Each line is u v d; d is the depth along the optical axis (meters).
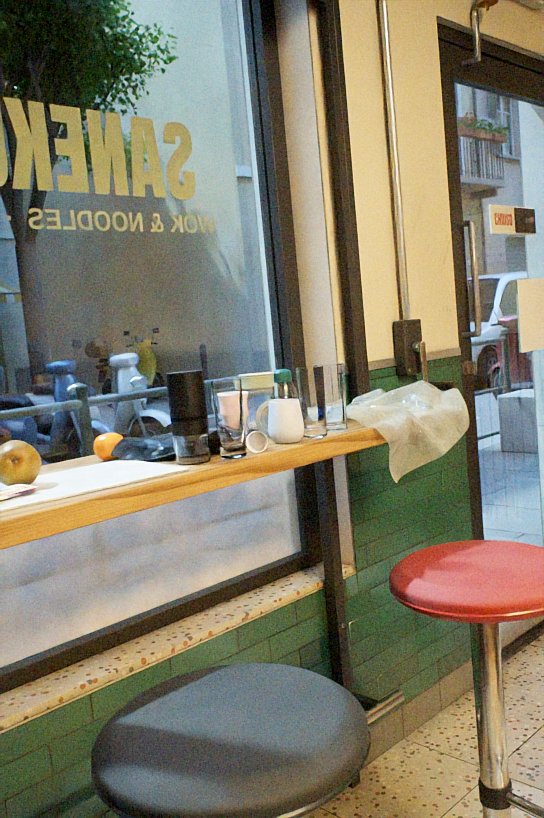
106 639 1.743
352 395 2.136
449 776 2.122
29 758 1.487
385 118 2.247
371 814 1.991
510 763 2.156
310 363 2.183
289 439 1.506
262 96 2.095
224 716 0.980
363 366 2.100
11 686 1.587
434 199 2.425
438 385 2.225
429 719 2.427
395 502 2.293
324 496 2.026
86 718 1.573
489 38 2.677
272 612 1.940
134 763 0.899
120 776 0.891
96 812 1.591
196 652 1.771
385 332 2.257
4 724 1.461
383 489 2.255
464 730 2.347
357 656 2.176
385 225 2.252
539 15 2.892
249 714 0.980
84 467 1.425
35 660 1.633
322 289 2.114
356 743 0.927
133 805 0.858
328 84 2.046
